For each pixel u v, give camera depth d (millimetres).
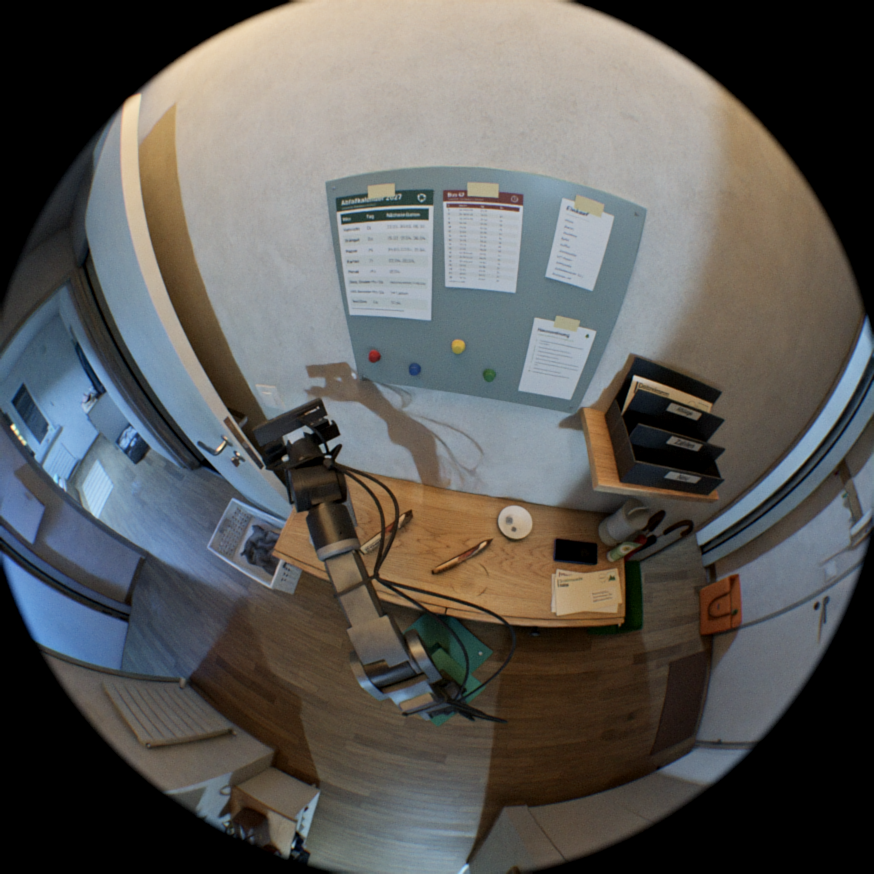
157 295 273
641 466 312
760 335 191
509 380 460
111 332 704
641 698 621
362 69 91
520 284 326
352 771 479
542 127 147
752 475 413
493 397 498
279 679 835
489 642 1068
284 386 631
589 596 558
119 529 1173
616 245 235
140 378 1059
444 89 125
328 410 664
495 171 212
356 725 716
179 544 1272
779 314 133
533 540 698
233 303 448
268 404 681
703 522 668
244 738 422
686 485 310
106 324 640
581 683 821
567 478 648
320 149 205
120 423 1715
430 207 267
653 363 330
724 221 115
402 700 207
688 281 223
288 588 1220
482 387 487
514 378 453
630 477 335
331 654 997
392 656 217
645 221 195
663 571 1172
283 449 401
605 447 397
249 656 887
